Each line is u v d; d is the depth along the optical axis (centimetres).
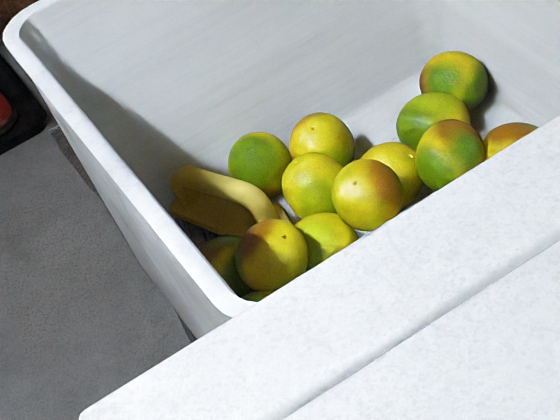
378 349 75.1
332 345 76.0
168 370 78.0
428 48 151.1
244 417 73.8
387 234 81.6
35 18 124.8
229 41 137.2
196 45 135.4
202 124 140.8
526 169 82.5
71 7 126.2
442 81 141.0
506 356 71.4
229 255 128.1
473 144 129.2
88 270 225.4
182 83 136.9
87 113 132.9
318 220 128.4
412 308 76.4
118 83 133.0
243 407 74.3
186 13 133.0
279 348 76.9
